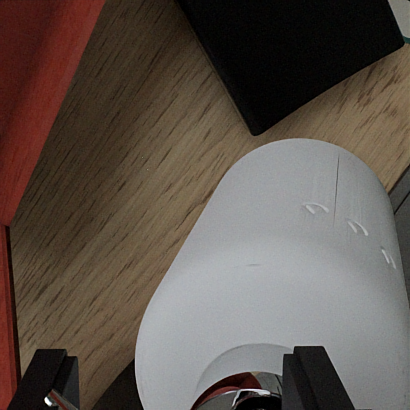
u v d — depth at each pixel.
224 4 0.389
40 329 0.468
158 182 0.447
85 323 0.474
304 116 0.451
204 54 0.409
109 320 0.476
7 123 0.398
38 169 0.428
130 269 0.466
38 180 0.430
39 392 0.123
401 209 1.358
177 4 0.391
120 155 0.435
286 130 0.452
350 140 0.464
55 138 0.423
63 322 0.470
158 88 0.425
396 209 1.358
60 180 0.433
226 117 0.440
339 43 0.412
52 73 0.347
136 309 0.478
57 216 0.441
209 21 0.389
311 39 0.408
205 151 0.446
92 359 0.485
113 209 0.447
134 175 0.442
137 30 0.409
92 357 0.484
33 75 0.378
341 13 0.405
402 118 0.466
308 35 0.407
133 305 0.476
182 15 0.399
